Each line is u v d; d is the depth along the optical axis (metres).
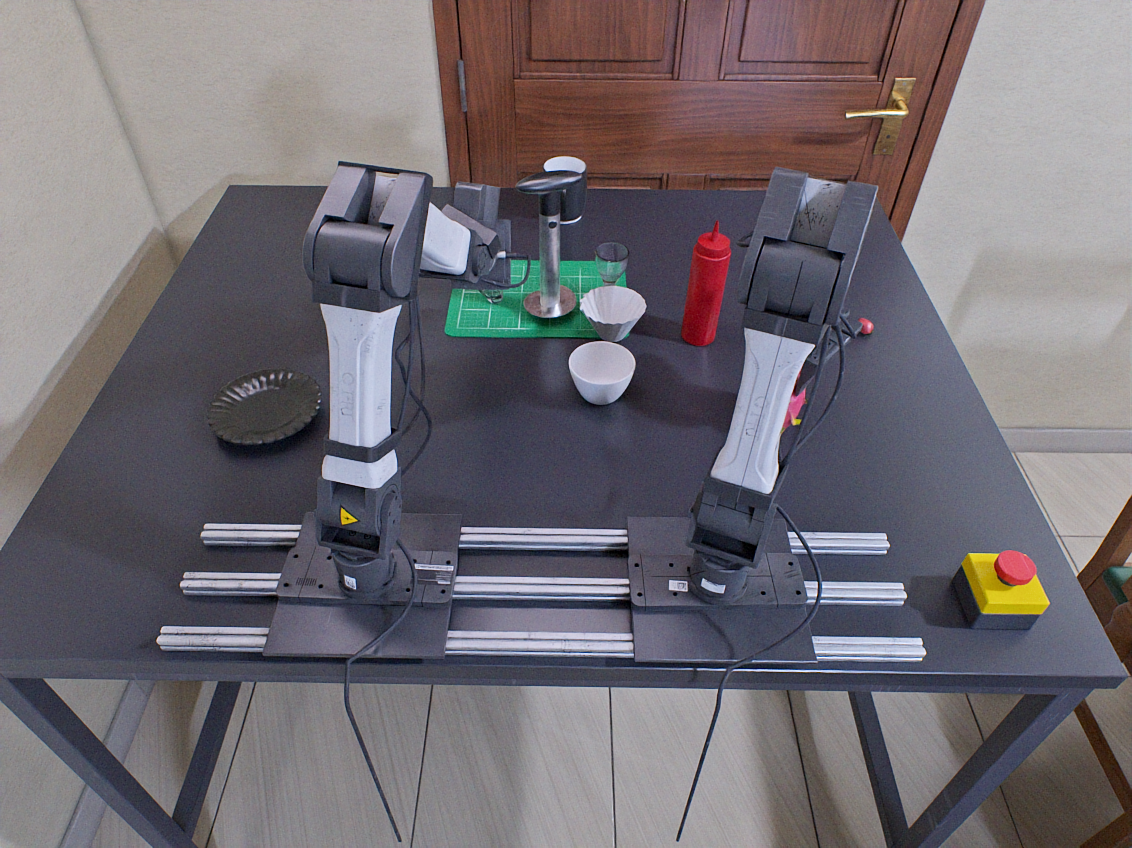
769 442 0.779
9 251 1.354
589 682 0.928
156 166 1.761
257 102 1.659
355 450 0.810
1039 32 1.550
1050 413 2.261
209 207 1.830
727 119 1.674
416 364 1.247
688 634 0.885
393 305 0.770
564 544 0.986
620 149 1.722
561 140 1.709
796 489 1.069
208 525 0.997
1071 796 1.663
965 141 1.704
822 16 1.535
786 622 0.896
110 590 0.953
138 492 1.061
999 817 1.633
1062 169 1.747
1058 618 0.931
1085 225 1.842
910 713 1.789
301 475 1.083
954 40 1.556
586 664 0.887
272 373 1.193
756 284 0.701
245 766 1.700
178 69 1.613
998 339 2.077
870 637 0.890
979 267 1.924
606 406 1.182
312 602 0.912
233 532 0.989
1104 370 2.148
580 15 1.537
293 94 1.647
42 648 0.899
